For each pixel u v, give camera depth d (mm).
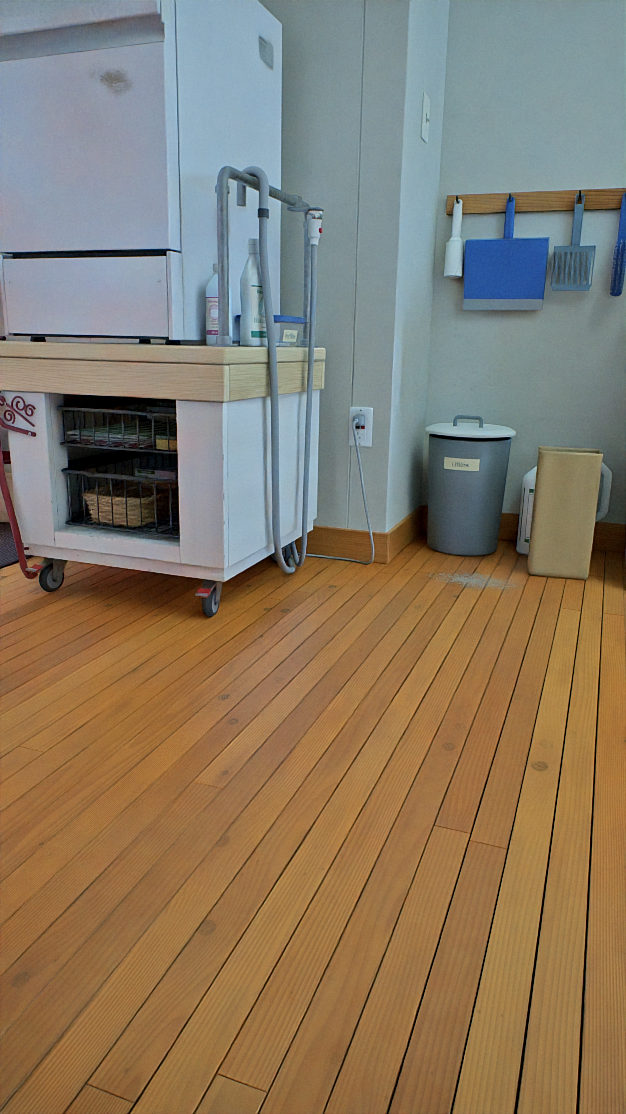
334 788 1133
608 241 2295
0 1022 734
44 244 1691
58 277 1703
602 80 2202
